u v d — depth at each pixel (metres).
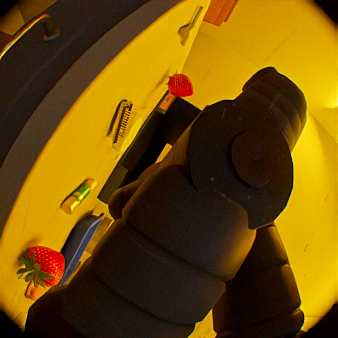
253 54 0.868
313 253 0.783
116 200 0.068
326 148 0.923
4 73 0.114
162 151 0.749
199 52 0.872
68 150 0.124
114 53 0.111
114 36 0.114
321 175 0.876
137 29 0.118
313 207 0.828
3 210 0.083
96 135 0.163
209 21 0.733
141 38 0.121
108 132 0.191
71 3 0.138
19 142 0.092
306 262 0.767
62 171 0.132
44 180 0.110
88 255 0.634
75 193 0.178
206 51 0.882
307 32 0.541
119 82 0.140
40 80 0.118
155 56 0.177
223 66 0.879
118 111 0.182
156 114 0.416
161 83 0.288
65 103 0.101
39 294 0.162
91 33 0.132
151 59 0.173
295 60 0.726
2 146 0.105
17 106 0.112
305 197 0.827
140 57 0.145
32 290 0.148
